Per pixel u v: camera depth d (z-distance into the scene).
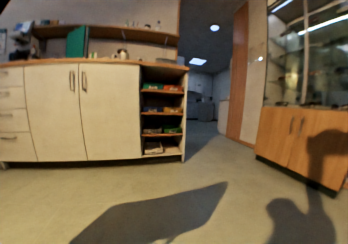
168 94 1.065
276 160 0.970
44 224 0.333
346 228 0.340
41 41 0.774
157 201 0.619
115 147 0.859
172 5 1.150
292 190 0.704
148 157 1.039
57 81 0.609
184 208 0.584
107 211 0.500
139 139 0.912
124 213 0.509
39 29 0.636
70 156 0.746
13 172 0.565
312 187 0.702
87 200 0.540
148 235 0.416
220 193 0.713
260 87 1.507
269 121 1.038
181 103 1.089
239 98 1.933
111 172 0.853
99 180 0.733
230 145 1.780
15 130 0.544
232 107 2.126
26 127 0.577
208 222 0.501
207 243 0.399
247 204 0.612
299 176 0.809
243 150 1.568
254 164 1.139
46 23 0.667
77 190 0.595
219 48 3.302
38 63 0.521
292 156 0.829
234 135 2.099
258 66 1.497
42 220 0.345
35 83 0.549
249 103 1.726
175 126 1.286
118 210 0.520
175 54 1.322
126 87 0.792
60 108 0.656
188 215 0.539
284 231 0.417
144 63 0.783
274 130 0.990
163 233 0.434
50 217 0.375
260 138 1.146
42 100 0.594
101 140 0.811
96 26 0.813
